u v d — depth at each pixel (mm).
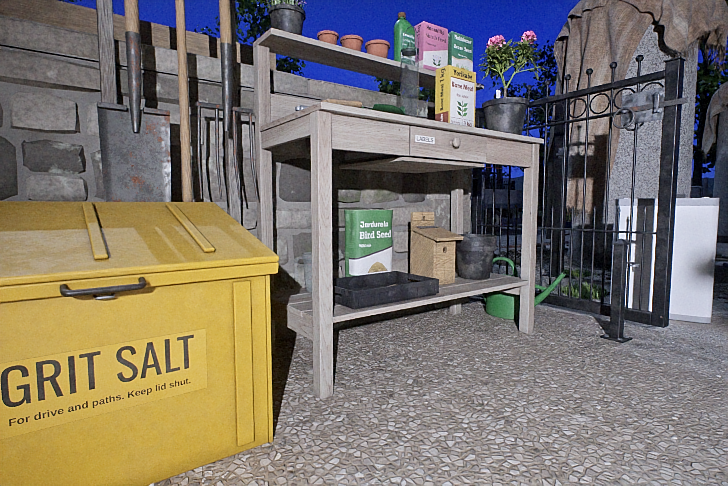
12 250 764
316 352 1218
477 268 1820
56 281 710
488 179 9470
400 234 2058
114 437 796
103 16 1242
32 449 723
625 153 3614
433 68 1870
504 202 8928
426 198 2175
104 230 933
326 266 1193
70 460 757
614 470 887
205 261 851
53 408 736
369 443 989
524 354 1577
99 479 786
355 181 1885
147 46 1356
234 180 1507
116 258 798
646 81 1775
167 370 844
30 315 709
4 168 1172
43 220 937
